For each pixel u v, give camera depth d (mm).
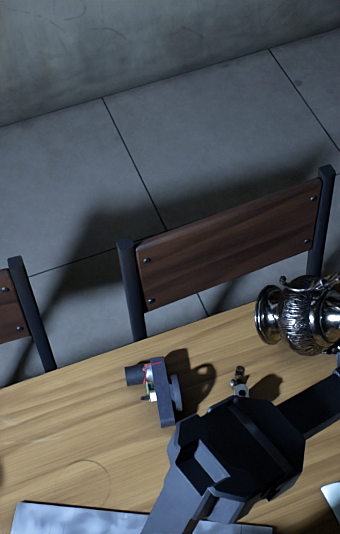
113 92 2665
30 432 1209
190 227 1259
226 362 1268
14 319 1313
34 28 2361
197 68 2724
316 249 1448
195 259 1323
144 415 1220
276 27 2718
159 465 1174
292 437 787
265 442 786
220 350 1281
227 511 731
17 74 2463
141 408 1227
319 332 1172
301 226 1380
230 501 724
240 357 1272
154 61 2630
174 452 770
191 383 1248
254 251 1379
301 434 794
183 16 2534
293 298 1178
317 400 840
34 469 1175
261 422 791
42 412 1227
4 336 1342
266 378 1250
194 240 1281
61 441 1199
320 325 1171
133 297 1325
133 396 1238
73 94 2607
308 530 1114
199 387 1244
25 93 2530
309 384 1242
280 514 1128
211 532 1107
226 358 1272
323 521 1121
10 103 2538
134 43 2542
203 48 2667
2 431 1211
